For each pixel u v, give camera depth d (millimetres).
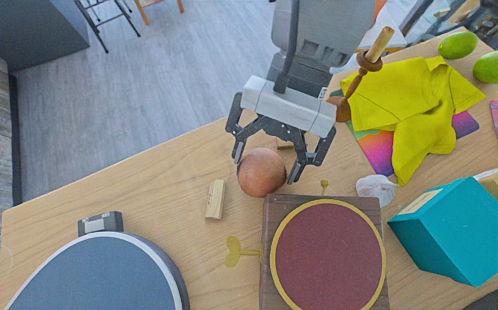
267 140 407
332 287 230
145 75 1532
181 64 1561
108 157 1308
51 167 1284
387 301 234
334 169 387
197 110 1420
